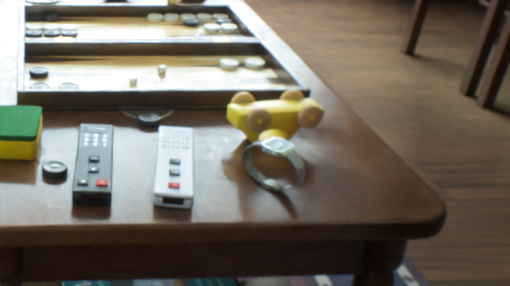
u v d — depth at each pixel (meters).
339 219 0.797
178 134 0.942
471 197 1.736
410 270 1.462
